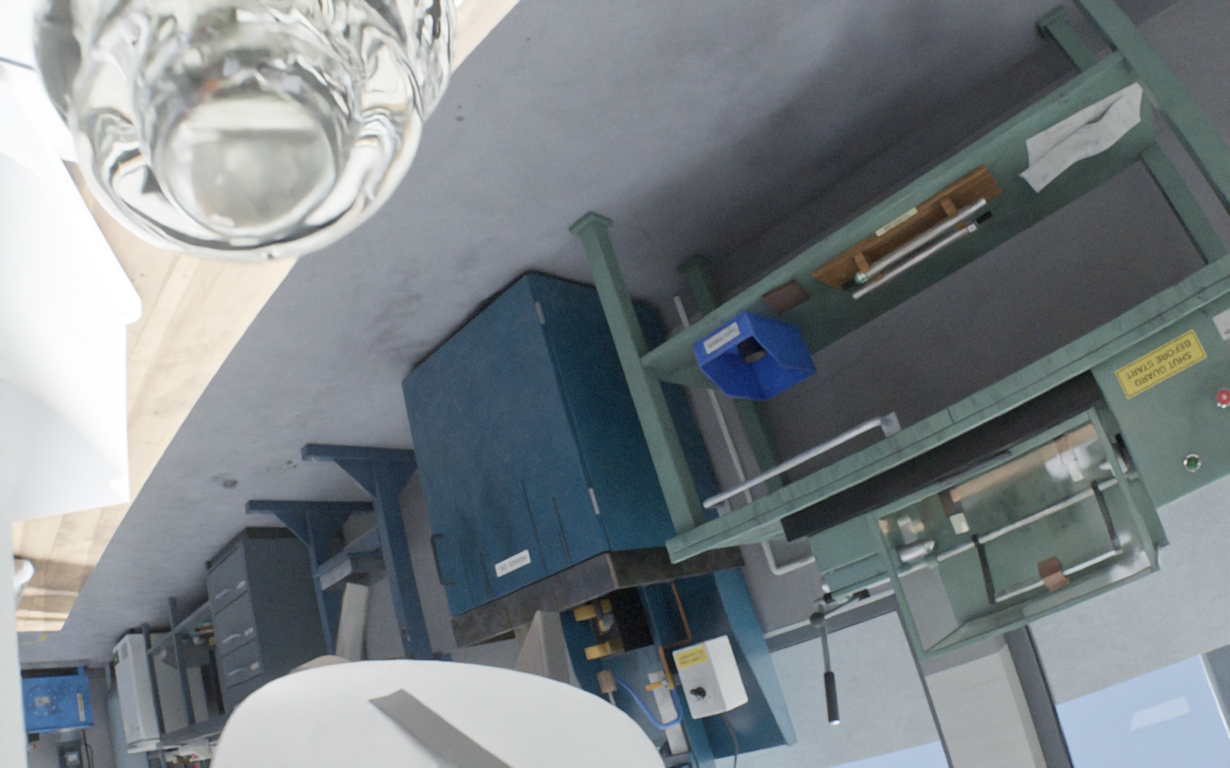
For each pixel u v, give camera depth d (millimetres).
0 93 147
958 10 1408
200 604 4252
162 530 2870
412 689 94
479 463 1935
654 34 1297
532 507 1785
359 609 120
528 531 1787
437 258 1758
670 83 1433
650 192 1765
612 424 1851
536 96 1365
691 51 1363
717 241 2070
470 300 1980
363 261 1675
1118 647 1455
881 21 1398
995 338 1639
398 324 1978
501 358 1916
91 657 5073
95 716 5343
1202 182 1320
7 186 162
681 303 2258
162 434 358
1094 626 1503
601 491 1700
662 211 1855
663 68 1388
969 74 1631
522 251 1840
